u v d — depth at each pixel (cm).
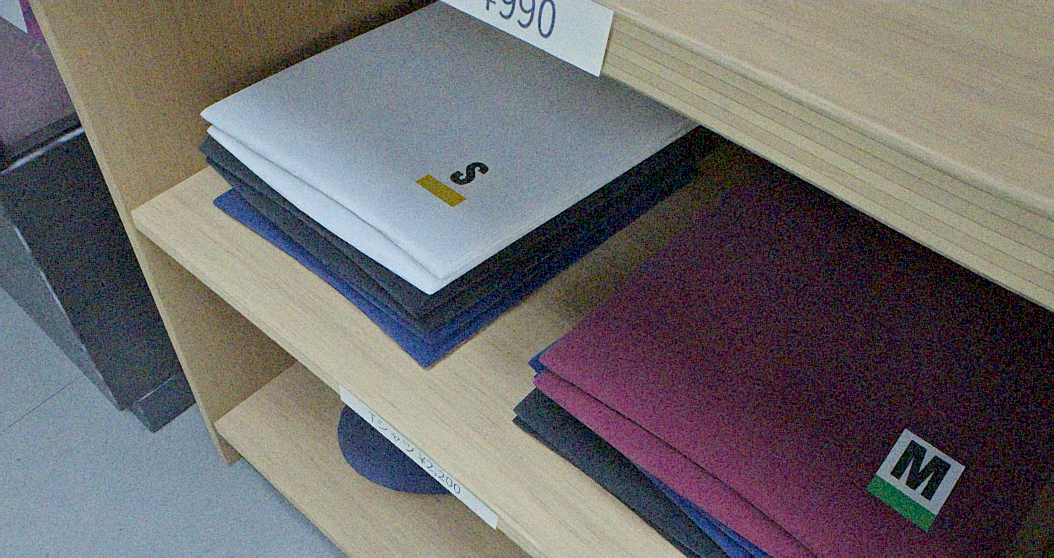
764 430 28.8
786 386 29.9
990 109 12.0
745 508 28.3
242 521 71.9
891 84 12.4
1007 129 11.7
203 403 64.6
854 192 12.7
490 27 43.7
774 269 33.2
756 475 27.8
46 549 70.6
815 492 27.4
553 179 36.2
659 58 13.8
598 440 33.8
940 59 12.7
